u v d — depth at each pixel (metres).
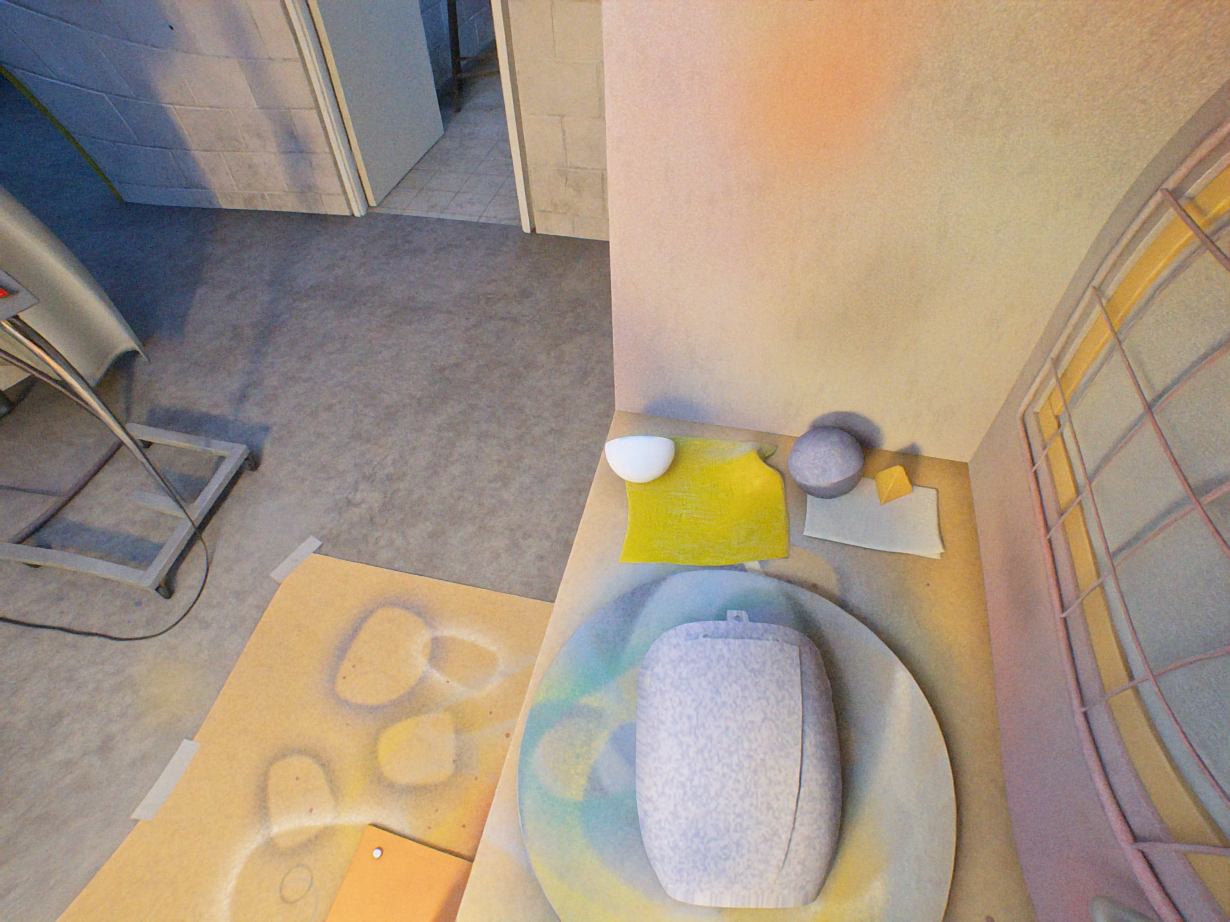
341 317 2.552
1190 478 0.469
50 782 1.455
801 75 0.595
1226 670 0.432
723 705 0.584
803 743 0.569
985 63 0.547
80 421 2.222
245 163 2.961
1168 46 0.527
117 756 1.472
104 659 1.629
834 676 0.697
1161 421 0.508
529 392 2.243
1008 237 0.661
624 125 0.673
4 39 2.831
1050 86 0.550
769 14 0.561
